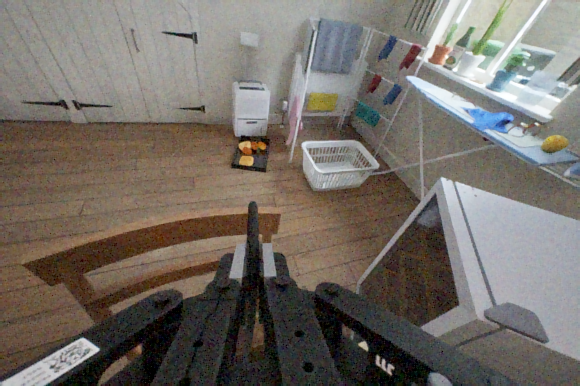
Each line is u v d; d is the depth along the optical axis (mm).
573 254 635
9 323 983
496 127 1232
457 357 61
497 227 660
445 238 645
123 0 1575
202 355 51
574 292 543
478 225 652
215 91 2143
